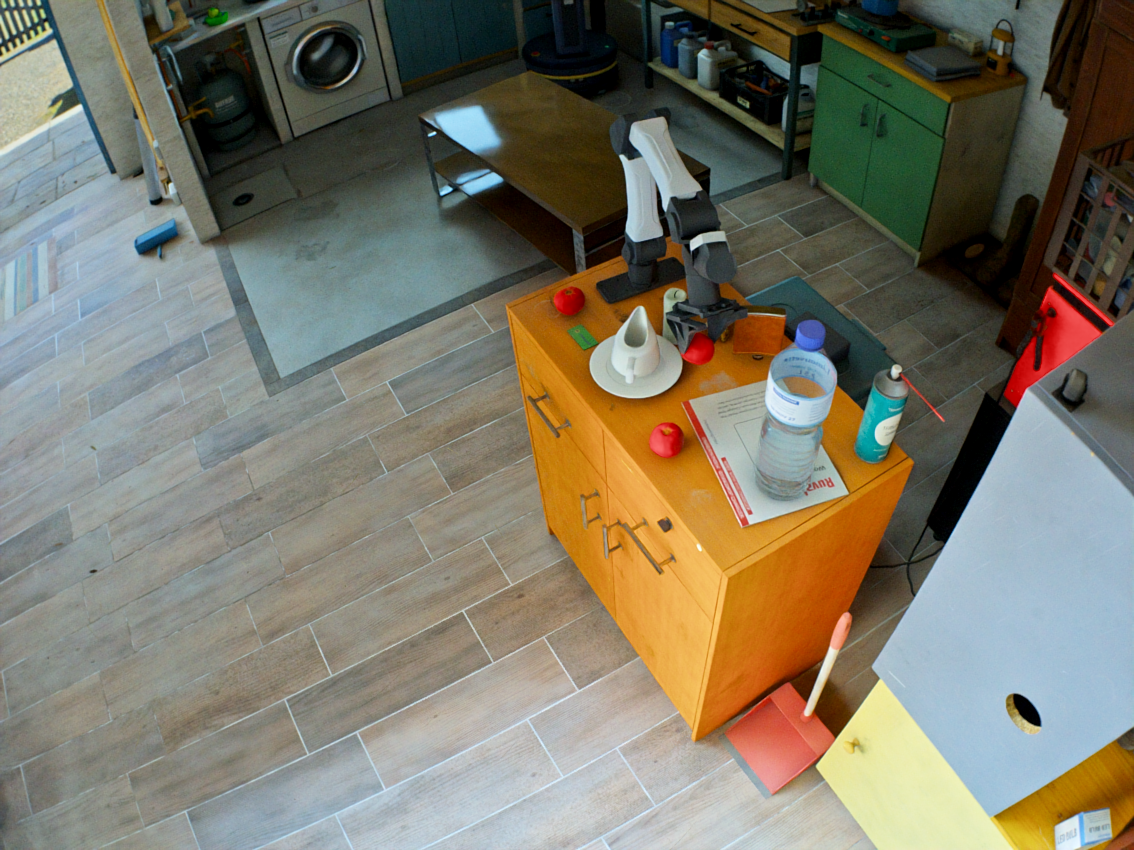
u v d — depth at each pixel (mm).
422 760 2097
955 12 2733
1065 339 1564
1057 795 1213
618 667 2229
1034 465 834
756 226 3357
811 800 1942
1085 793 1202
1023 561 916
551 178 2913
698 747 2067
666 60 3973
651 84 4173
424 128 3352
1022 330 2665
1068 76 2257
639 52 4359
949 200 2917
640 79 4271
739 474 1443
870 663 2161
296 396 2951
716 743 2069
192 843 1946
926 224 2954
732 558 1346
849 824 1887
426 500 2621
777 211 3417
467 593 2406
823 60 2957
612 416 1549
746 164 3660
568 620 2330
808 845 1867
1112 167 1361
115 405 3026
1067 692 912
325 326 3173
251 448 2815
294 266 3443
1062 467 790
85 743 2134
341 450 2775
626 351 1529
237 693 2239
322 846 1948
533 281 3225
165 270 3562
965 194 2947
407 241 3466
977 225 3172
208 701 2225
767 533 1370
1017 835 1182
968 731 1188
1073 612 855
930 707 1278
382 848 1944
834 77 2957
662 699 2161
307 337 3144
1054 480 810
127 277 3576
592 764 2063
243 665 2296
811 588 1618
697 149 3762
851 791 1793
